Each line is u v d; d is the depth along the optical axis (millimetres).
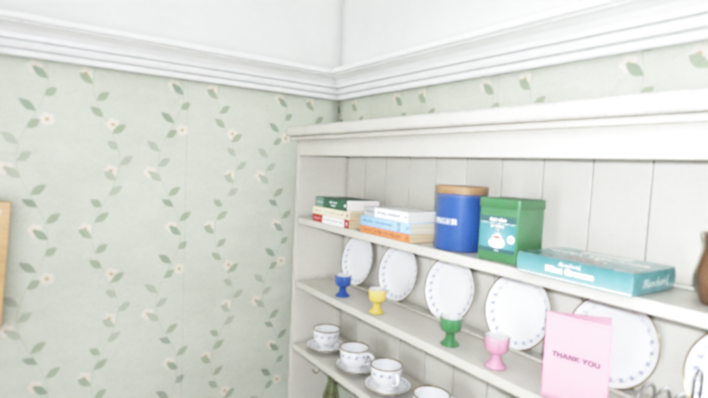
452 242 1022
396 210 1168
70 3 1273
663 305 669
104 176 1353
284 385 1737
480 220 961
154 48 1345
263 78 1563
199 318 1540
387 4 1523
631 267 738
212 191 1529
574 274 763
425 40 1379
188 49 1376
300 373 1619
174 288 1488
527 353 1029
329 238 1638
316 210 1462
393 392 1258
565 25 966
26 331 1280
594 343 775
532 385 872
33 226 1269
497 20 1169
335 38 1733
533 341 1012
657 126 672
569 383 803
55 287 1309
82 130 1313
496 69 1151
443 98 1320
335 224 1376
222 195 1548
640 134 690
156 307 1463
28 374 1291
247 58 1466
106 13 1321
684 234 808
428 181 1321
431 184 1311
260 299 1655
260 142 1606
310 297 1615
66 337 1334
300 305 1596
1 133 1214
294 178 1688
